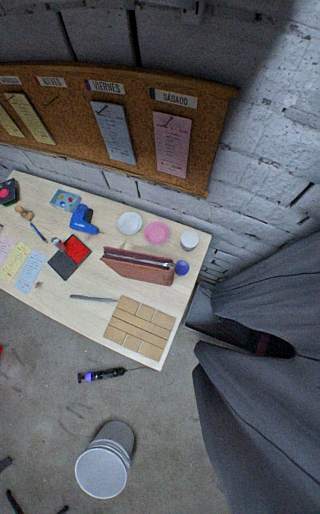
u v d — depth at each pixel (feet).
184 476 3.655
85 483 2.844
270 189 1.330
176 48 0.744
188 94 0.896
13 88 1.200
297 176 1.127
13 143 1.963
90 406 4.204
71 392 4.307
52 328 4.784
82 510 3.416
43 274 2.228
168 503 3.460
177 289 2.124
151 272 1.547
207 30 0.635
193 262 2.209
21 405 4.205
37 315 4.893
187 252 2.246
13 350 4.625
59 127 1.486
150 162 1.521
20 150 2.185
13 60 1.014
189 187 1.629
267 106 0.835
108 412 4.157
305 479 0.495
